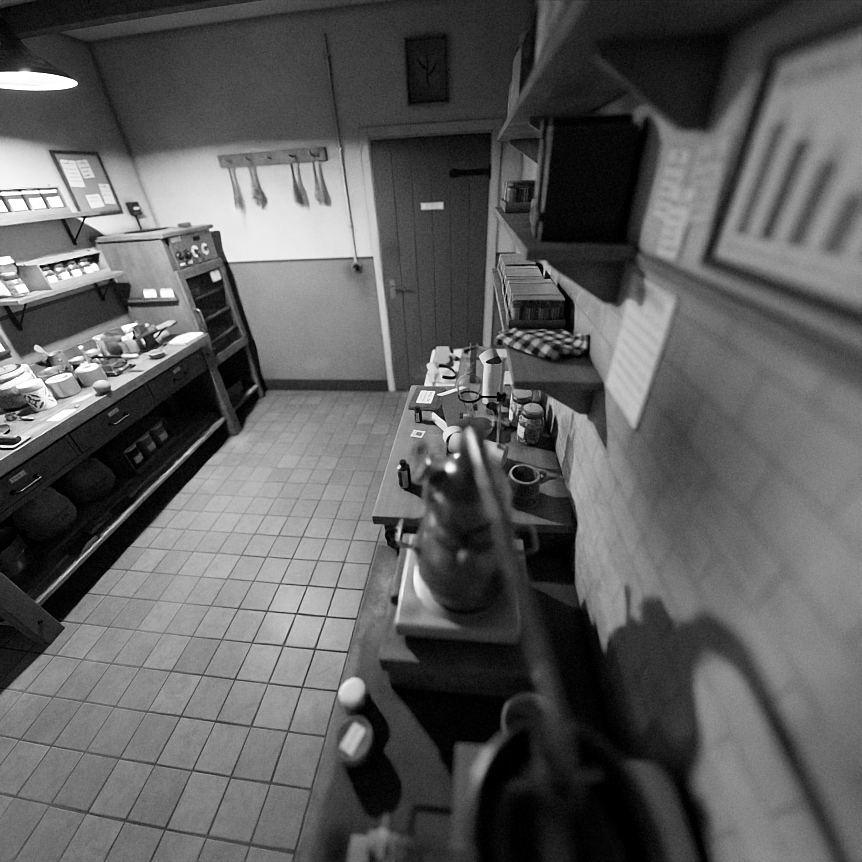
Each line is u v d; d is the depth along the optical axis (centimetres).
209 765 132.1
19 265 198.8
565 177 74.1
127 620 179.9
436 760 75.9
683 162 56.8
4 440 155.4
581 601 101.5
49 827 118.2
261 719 144.0
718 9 37.9
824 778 30.8
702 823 46.7
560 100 84.2
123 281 259.9
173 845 114.9
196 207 288.4
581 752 40.4
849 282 30.7
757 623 39.5
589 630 94.2
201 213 290.6
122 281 259.9
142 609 184.6
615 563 79.1
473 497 62.5
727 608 44.3
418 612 79.7
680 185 57.7
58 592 193.8
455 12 212.7
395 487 125.8
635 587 69.3
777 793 35.6
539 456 136.3
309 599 186.3
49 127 215.8
